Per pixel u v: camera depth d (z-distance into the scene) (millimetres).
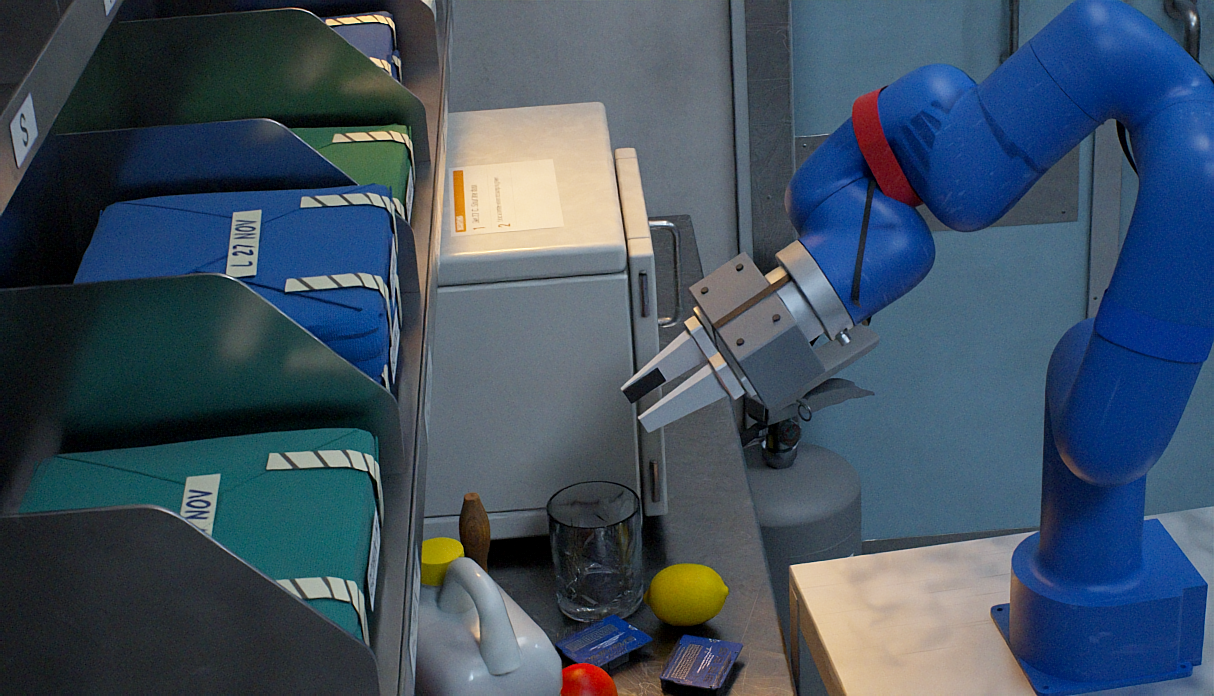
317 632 1001
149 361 1230
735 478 2032
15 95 1019
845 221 1533
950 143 1486
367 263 1318
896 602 1756
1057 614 1613
